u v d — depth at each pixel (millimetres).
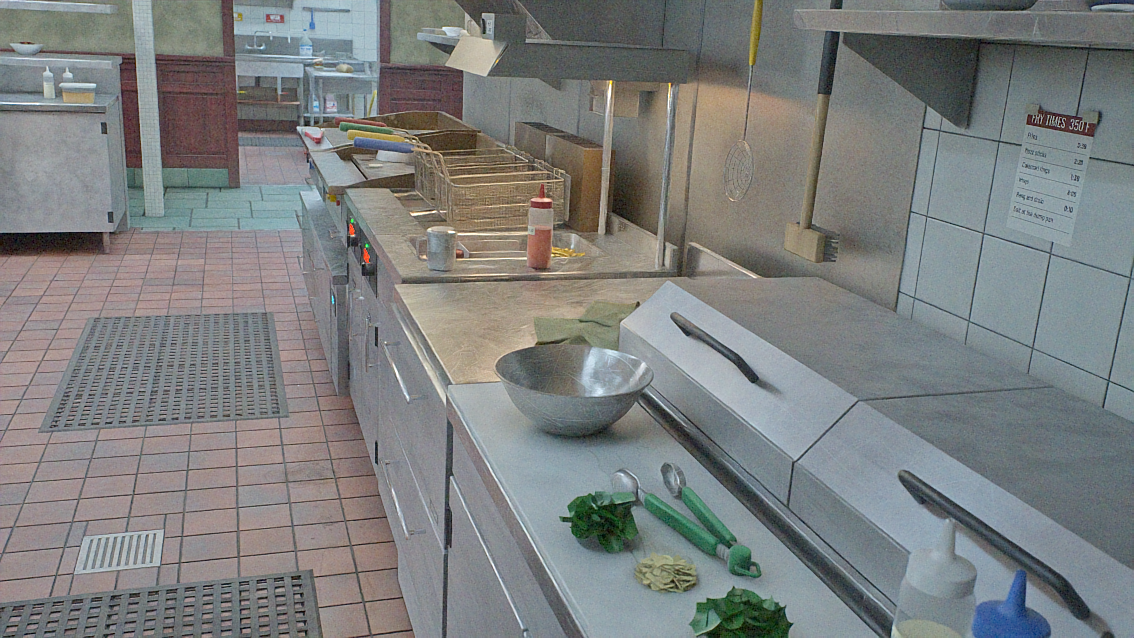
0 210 6037
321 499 3320
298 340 4895
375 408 3098
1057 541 936
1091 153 1509
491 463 1445
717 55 2642
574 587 1129
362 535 3106
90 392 4099
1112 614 855
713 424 1448
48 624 2583
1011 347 1681
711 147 2695
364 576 2880
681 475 1348
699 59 2738
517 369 1626
